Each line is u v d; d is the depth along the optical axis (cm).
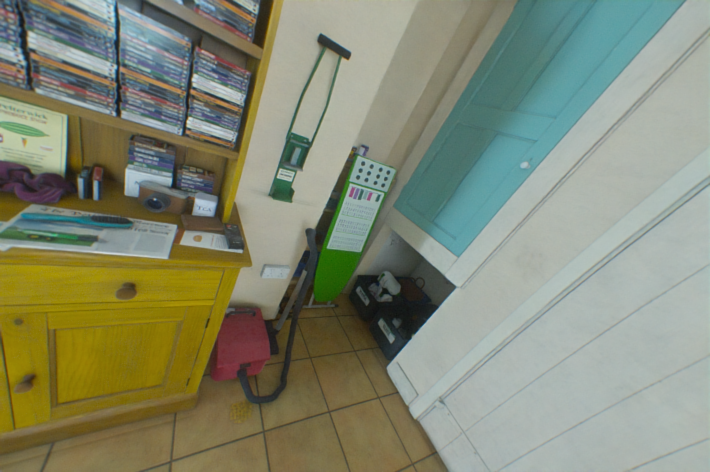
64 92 64.1
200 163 101.6
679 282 90.0
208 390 133.0
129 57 64.3
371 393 165.6
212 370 133.6
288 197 125.6
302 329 188.4
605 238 103.0
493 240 134.9
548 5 132.5
